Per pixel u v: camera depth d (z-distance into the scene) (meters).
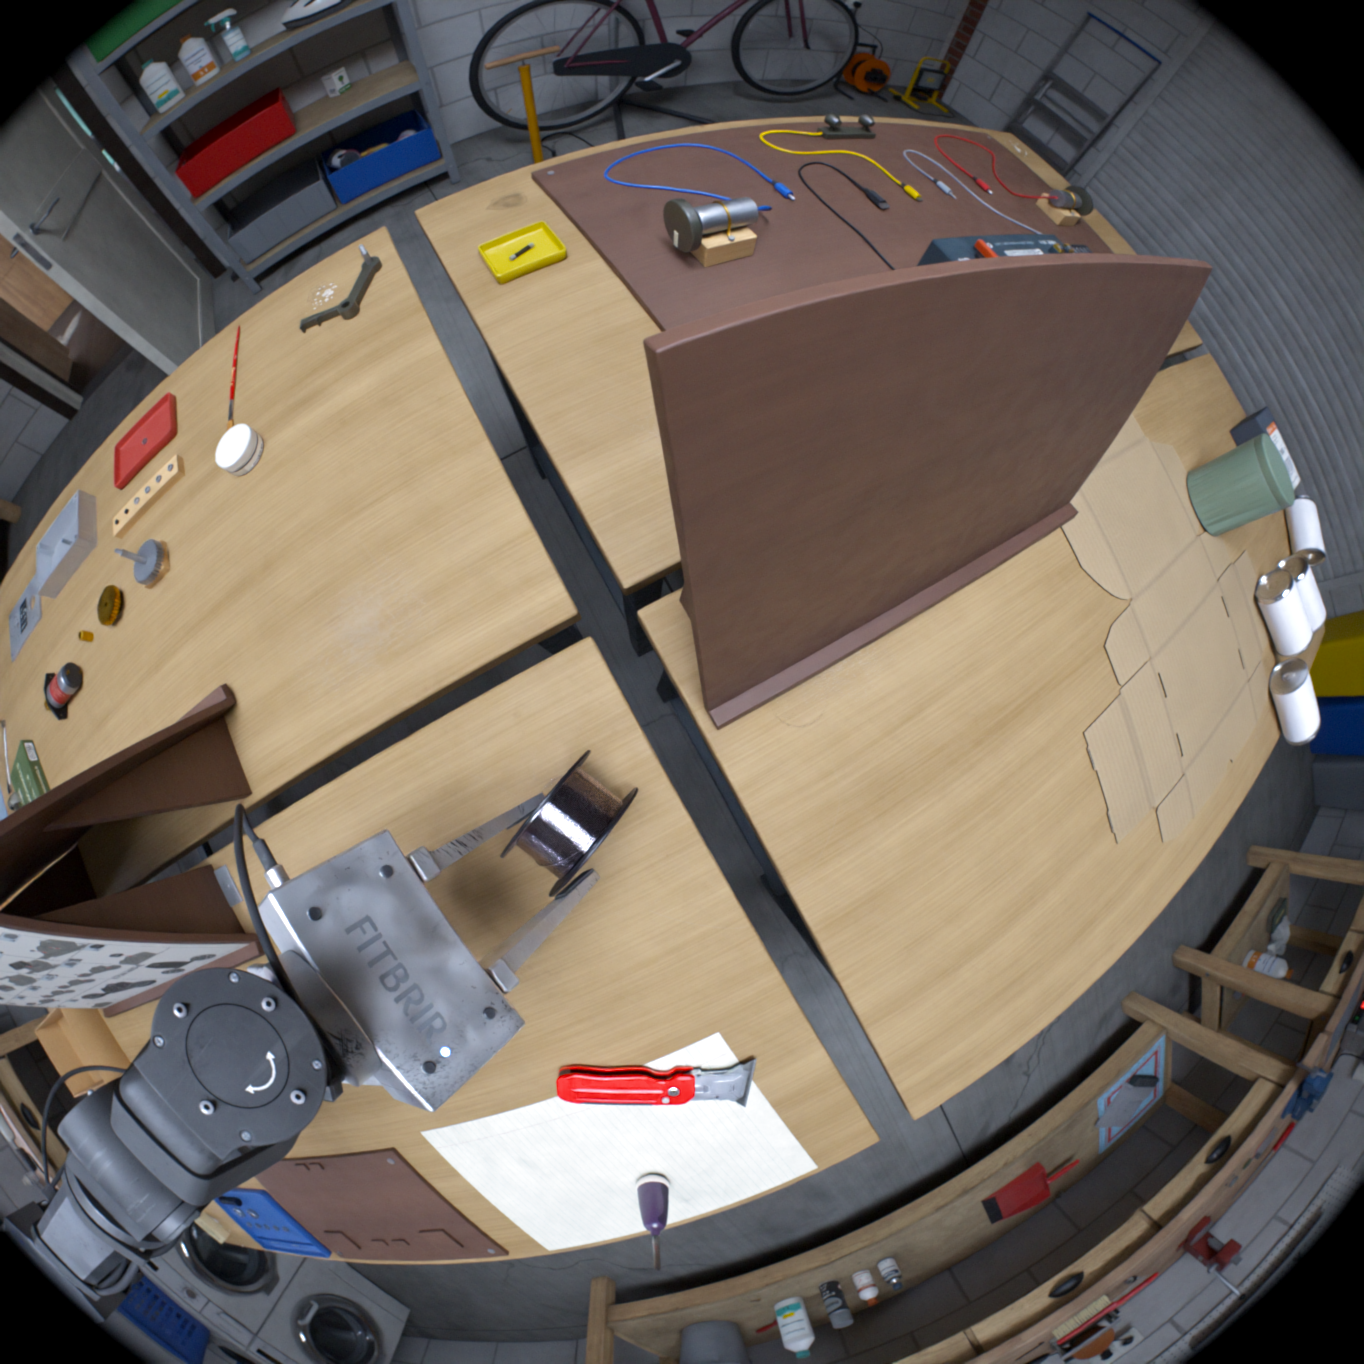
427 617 0.421
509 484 0.433
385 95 0.807
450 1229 0.357
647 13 0.952
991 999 0.411
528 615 0.424
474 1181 0.374
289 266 1.298
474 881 0.406
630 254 0.445
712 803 1.209
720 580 0.240
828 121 0.452
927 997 0.410
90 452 1.213
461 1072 0.187
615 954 0.405
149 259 0.795
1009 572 0.444
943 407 0.196
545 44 1.009
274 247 1.178
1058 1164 0.893
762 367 0.138
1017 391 0.208
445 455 0.433
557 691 0.421
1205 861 1.248
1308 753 1.318
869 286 0.124
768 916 1.192
